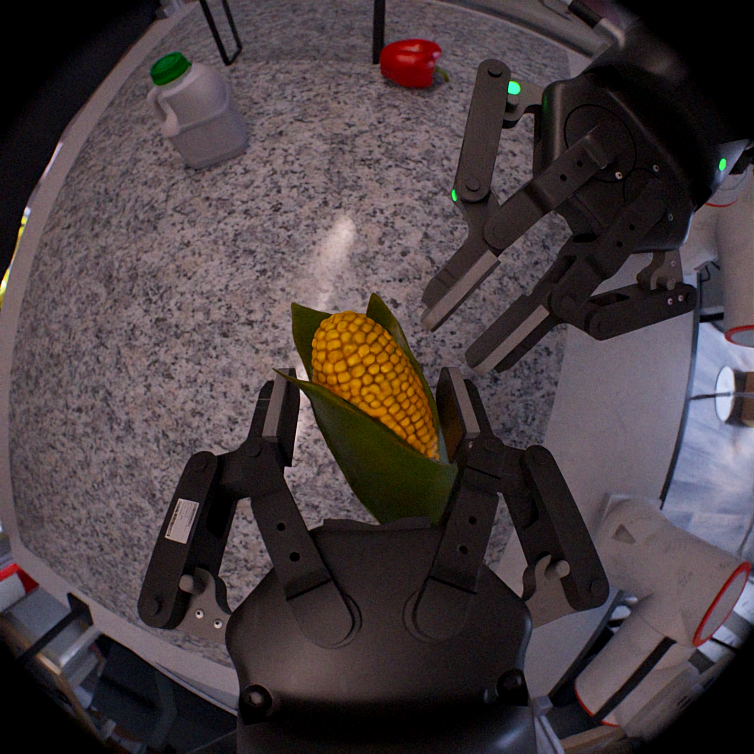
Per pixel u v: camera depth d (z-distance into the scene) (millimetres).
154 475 339
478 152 83
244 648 55
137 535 340
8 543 323
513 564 360
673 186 68
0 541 300
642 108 55
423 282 343
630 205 74
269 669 52
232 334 338
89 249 324
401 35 327
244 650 54
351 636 59
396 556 75
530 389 351
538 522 87
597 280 92
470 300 346
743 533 1363
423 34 328
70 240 321
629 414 360
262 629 59
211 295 335
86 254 324
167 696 432
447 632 54
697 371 1261
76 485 334
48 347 326
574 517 80
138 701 430
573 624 371
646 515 304
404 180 338
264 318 338
